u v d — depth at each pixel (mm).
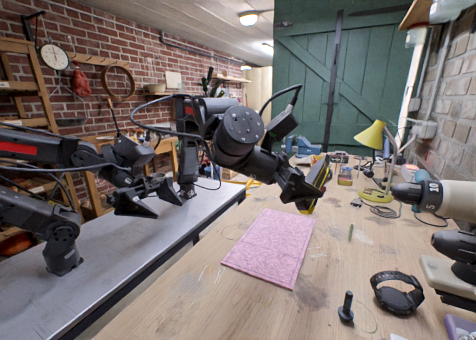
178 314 385
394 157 756
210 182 1036
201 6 2130
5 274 499
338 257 517
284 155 424
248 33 3025
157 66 2860
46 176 1773
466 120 709
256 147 368
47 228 457
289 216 690
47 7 1806
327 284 442
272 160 365
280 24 1500
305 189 369
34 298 436
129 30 2457
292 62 1608
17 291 453
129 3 2037
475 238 238
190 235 671
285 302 404
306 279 455
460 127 734
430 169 951
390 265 489
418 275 461
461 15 860
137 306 401
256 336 347
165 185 537
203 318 377
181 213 756
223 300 410
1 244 1609
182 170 763
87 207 2112
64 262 491
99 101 2273
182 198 871
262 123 309
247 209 749
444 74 943
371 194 812
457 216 310
